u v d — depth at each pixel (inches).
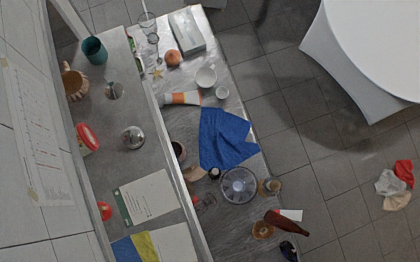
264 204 65.44
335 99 106.66
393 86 76.02
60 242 24.01
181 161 67.06
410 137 104.24
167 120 68.67
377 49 77.88
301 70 108.53
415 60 77.47
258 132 104.47
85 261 27.25
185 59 71.25
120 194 49.92
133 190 50.05
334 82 107.80
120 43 54.77
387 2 80.67
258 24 111.67
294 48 110.03
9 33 27.00
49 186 25.87
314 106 106.16
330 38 90.72
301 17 112.37
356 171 102.07
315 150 103.41
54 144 30.23
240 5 113.08
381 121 105.28
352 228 98.54
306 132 104.51
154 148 51.39
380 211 99.50
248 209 65.25
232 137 67.62
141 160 51.02
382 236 97.88
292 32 111.19
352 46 77.93
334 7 80.01
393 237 97.74
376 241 97.60
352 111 105.90
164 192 50.02
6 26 26.65
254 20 111.95
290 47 110.09
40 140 27.23
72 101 49.64
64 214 26.91
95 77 53.60
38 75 31.80
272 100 106.49
